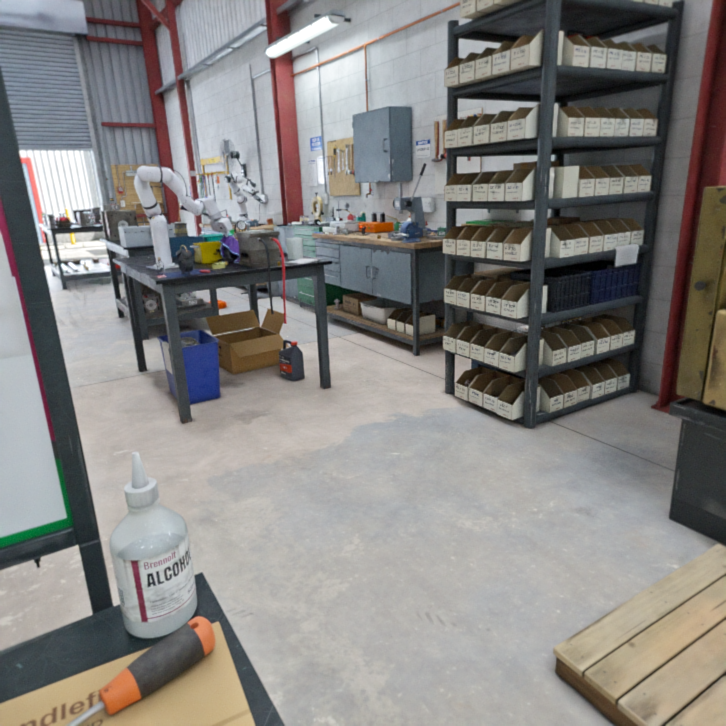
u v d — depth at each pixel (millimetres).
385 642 1730
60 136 10961
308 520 2373
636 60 2932
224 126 8985
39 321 613
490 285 3319
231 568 2095
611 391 3499
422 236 4431
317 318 3773
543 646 1695
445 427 3214
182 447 3105
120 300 6284
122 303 6106
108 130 11411
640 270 3401
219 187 9737
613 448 2891
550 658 1653
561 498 2460
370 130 5207
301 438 3151
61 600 1977
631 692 1432
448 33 3109
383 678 1607
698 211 3033
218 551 2197
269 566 2096
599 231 3141
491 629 1764
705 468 2108
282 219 7798
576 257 3030
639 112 3204
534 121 2731
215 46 8740
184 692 497
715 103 2876
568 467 2719
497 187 2927
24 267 594
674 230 3273
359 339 5135
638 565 2027
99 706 474
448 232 3370
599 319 3538
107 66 11162
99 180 11437
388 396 3721
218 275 3283
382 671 1629
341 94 5953
